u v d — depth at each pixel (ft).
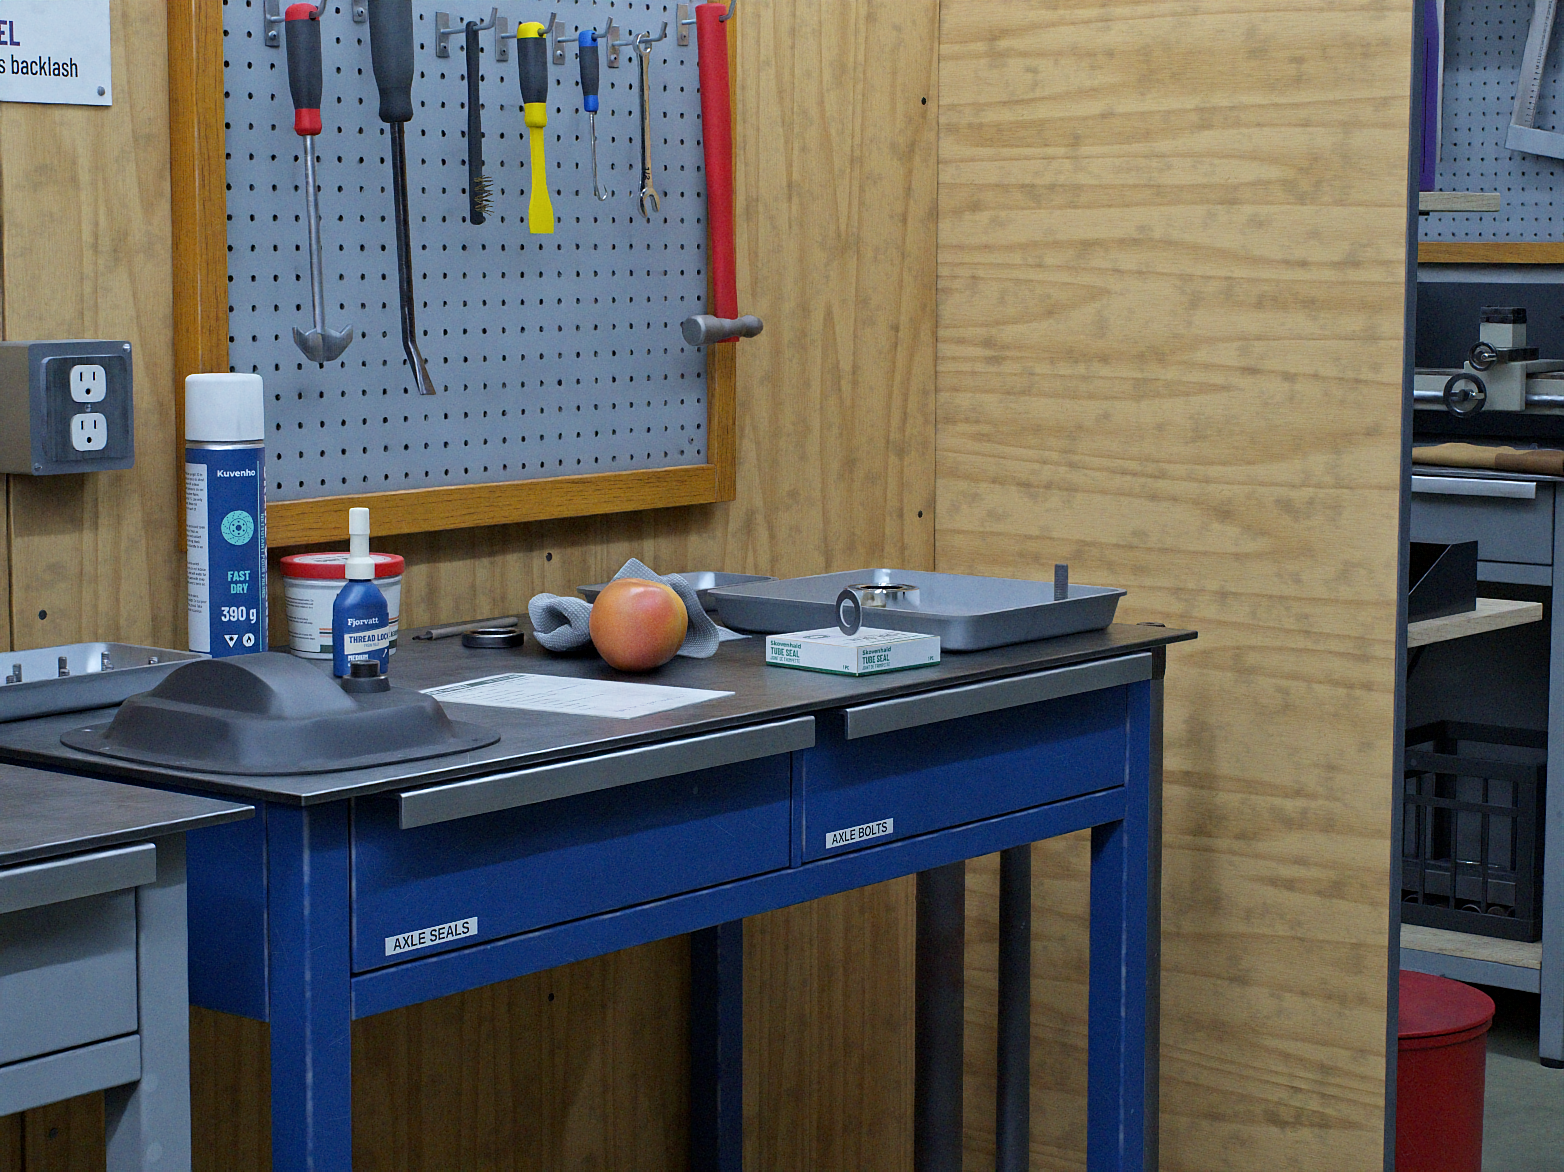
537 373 9.779
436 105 9.359
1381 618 10.496
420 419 9.401
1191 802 11.018
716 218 10.142
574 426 9.927
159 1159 6.594
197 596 8.558
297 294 8.987
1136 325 10.991
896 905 11.578
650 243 10.144
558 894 7.522
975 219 11.375
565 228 9.830
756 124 10.631
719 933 10.515
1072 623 9.362
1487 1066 15.898
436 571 9.607
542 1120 10.162
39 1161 8.596
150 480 8.719
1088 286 11.100
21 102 8.295
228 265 8.782
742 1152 10.978
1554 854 15.770
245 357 8.854
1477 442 17.502
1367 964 10.641
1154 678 10.661
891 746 8.517
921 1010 10.981
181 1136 6.636
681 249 10.264
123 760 7.150
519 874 7.411
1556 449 16.798
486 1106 9.953
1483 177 17.853
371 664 7.534
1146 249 10.939
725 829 7.993
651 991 10.536
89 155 8.478
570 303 9.872
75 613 8.552
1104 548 11.152
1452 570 10.978
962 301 11.441
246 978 7.037
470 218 9.324
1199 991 11.065
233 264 8.795
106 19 8.480
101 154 8.509
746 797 8.049
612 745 7.484
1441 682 18.371
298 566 8.781
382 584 8.823
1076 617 9.370
